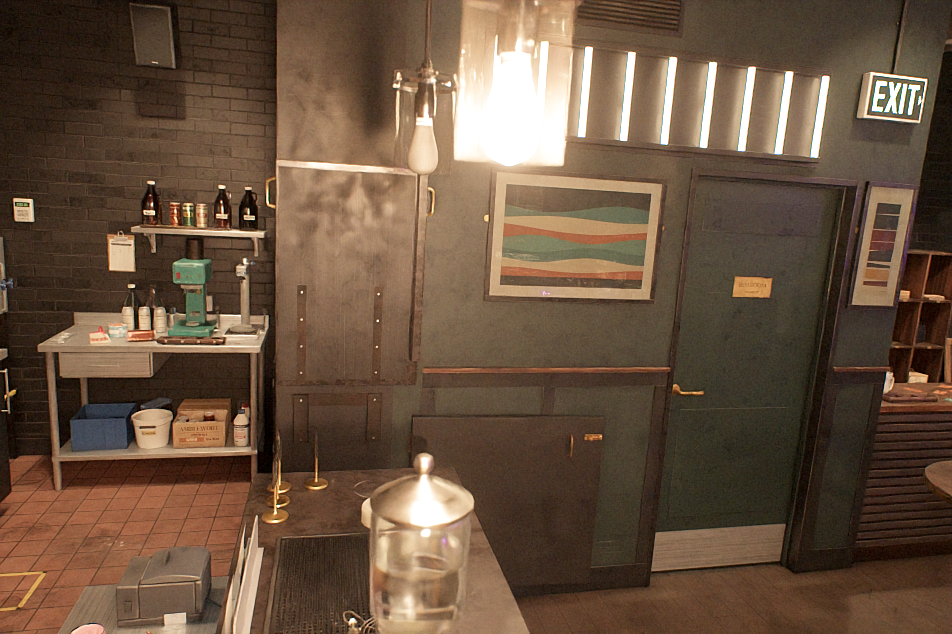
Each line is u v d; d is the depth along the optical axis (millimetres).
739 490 3453
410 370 2778
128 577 1639
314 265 2594
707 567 3506
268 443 4750
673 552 3434
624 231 2916
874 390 3415
